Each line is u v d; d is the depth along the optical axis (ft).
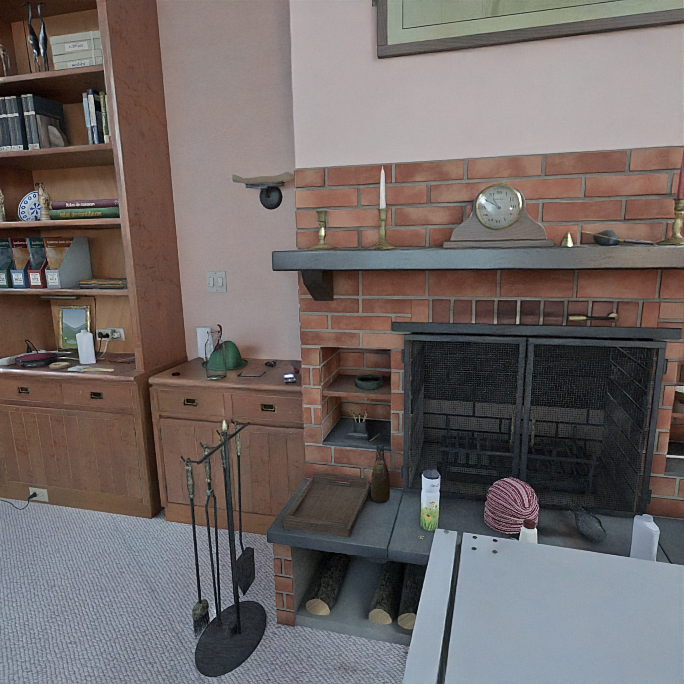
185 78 8.141
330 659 5.455
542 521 5.722
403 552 5.231
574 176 5.277
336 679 5.203
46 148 7.627
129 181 7.526
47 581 6.820
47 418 8.474
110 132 7.513
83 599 6.457
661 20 4.744
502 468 6.516
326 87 5.738
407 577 6.268
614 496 5.738
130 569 7.042
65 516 8.468
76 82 7.620
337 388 6.728
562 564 2.656
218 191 8.399
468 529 5.590
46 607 6.325
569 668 2.011
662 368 5.317
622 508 5.967
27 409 8.547
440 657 2.126
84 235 9.224
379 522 5.762
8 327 8.874
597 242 5.171
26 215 8.687
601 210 5.258
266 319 8.659
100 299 9.426
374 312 6.126
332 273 6.131
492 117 5.362
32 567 7.126
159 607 6.289
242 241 8.474
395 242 5.882
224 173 8.306
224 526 7.983
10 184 8.813
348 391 6.582
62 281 8.238
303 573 6.165
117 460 8.271
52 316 9.797
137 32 7.583
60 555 7.393
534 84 5.197
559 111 5.189
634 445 5.950
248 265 8.536
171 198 8.580
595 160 5.180
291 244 8.262
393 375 6.231
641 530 4.716
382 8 5.340
